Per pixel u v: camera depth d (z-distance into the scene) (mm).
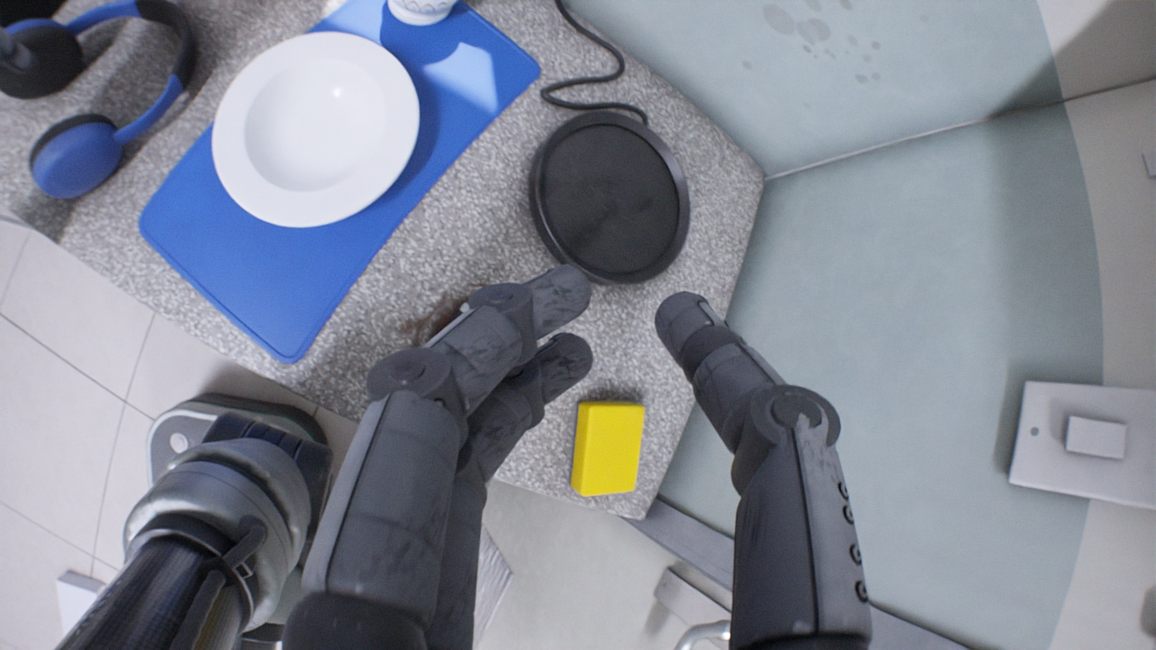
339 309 314
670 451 458
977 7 185
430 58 341
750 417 76
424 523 52
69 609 534
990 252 241
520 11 382
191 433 688
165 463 648
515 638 617
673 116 467
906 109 325
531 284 109
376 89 291
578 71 412
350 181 283
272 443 230
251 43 264
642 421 402
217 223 263
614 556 548
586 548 607
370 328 326
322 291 306
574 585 580
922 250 308
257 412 838
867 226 378
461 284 360
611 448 387
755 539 56
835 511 53
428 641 51
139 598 63
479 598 781
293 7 279
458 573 65
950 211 289
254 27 263
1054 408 154
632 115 441
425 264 346
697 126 483
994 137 255
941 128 315
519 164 383
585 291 116
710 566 352
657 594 444
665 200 437
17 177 160
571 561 618
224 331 269
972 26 202
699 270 476
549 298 108
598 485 381
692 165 477
